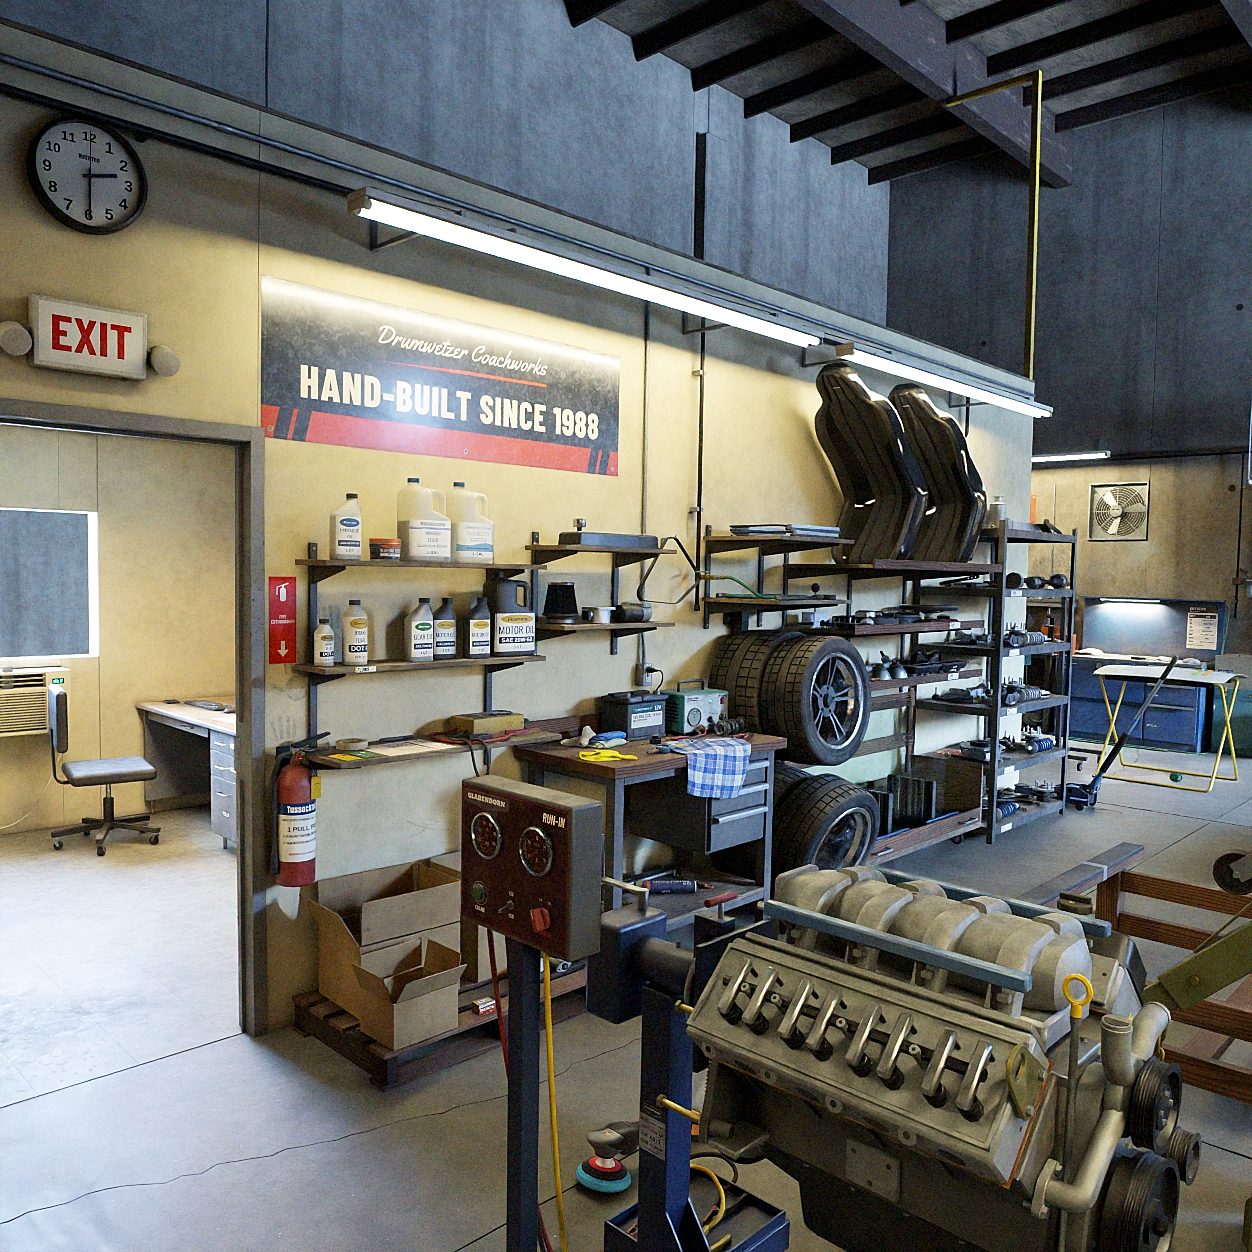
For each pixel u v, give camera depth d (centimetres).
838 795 473.6
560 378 434.0
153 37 635.0
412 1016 321.7
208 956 421.2
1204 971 212.2
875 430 542.3
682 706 458.9
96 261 300.8
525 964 169.3
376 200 307.3
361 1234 246.6
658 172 968.2
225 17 666.6
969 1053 133.0
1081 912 167.1
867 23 803.5
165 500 658.6
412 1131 293.5
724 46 945.7
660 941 199.6
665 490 485.2
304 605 355.7
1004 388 739.1
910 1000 142.3
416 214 316.5
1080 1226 135.1
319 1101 308.8
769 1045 148.2
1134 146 1060.7
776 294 538.6
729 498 519.8
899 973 155.2
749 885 463.5
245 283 333.9
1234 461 1005.4
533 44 852.1
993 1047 131.9
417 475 385.9
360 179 361.5
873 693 630.8
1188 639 1036.4
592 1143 265.0
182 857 563.3
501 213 407.0
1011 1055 122.8
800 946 159.1
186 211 318.8
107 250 302.8
